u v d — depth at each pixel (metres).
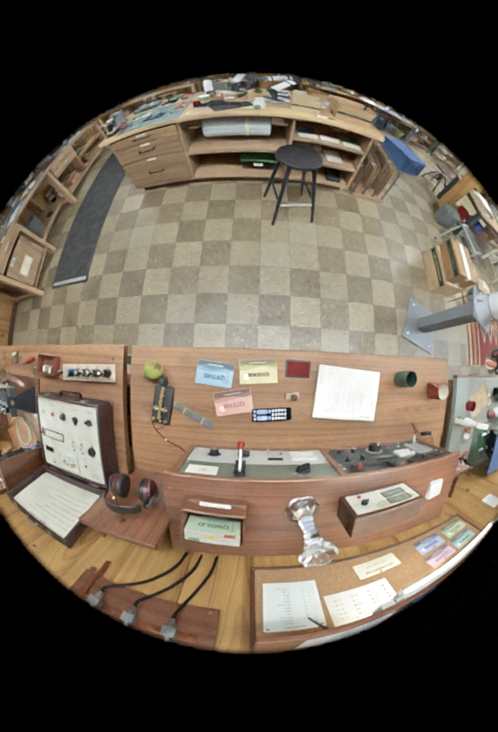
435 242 1.657
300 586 0.402
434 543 0.401
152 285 1.639
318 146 1.256
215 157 1.558
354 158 1.228
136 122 0.771
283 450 0.844
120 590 0.279
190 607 0.296
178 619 0.234
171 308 1.634
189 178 1.531
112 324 1.631
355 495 0.536
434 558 0.318
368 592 0.306
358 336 1.627
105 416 0.767
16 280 1.192
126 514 0.516
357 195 1.643
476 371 1.618
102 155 1.708
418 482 0.554
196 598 0.348
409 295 1.637
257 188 1.665
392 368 0.871
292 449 0.847
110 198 1.666
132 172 1.296
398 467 0.566
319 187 1.667
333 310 1.632
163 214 1.659
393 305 1.634
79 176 1.530
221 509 0.496
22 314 1.639
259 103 0.712
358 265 1.643
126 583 0.316
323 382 0.859
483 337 1.623
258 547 0.550
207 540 0.457
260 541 0.551
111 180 1.677
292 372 0.857
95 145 1.729
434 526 0.500
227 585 0.421
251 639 0.182
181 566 0.484
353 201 1.664
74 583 0.192
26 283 1.348
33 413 0.817
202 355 0.873
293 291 1.636
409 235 1.656
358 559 0.481
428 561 0.322
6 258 0.902
